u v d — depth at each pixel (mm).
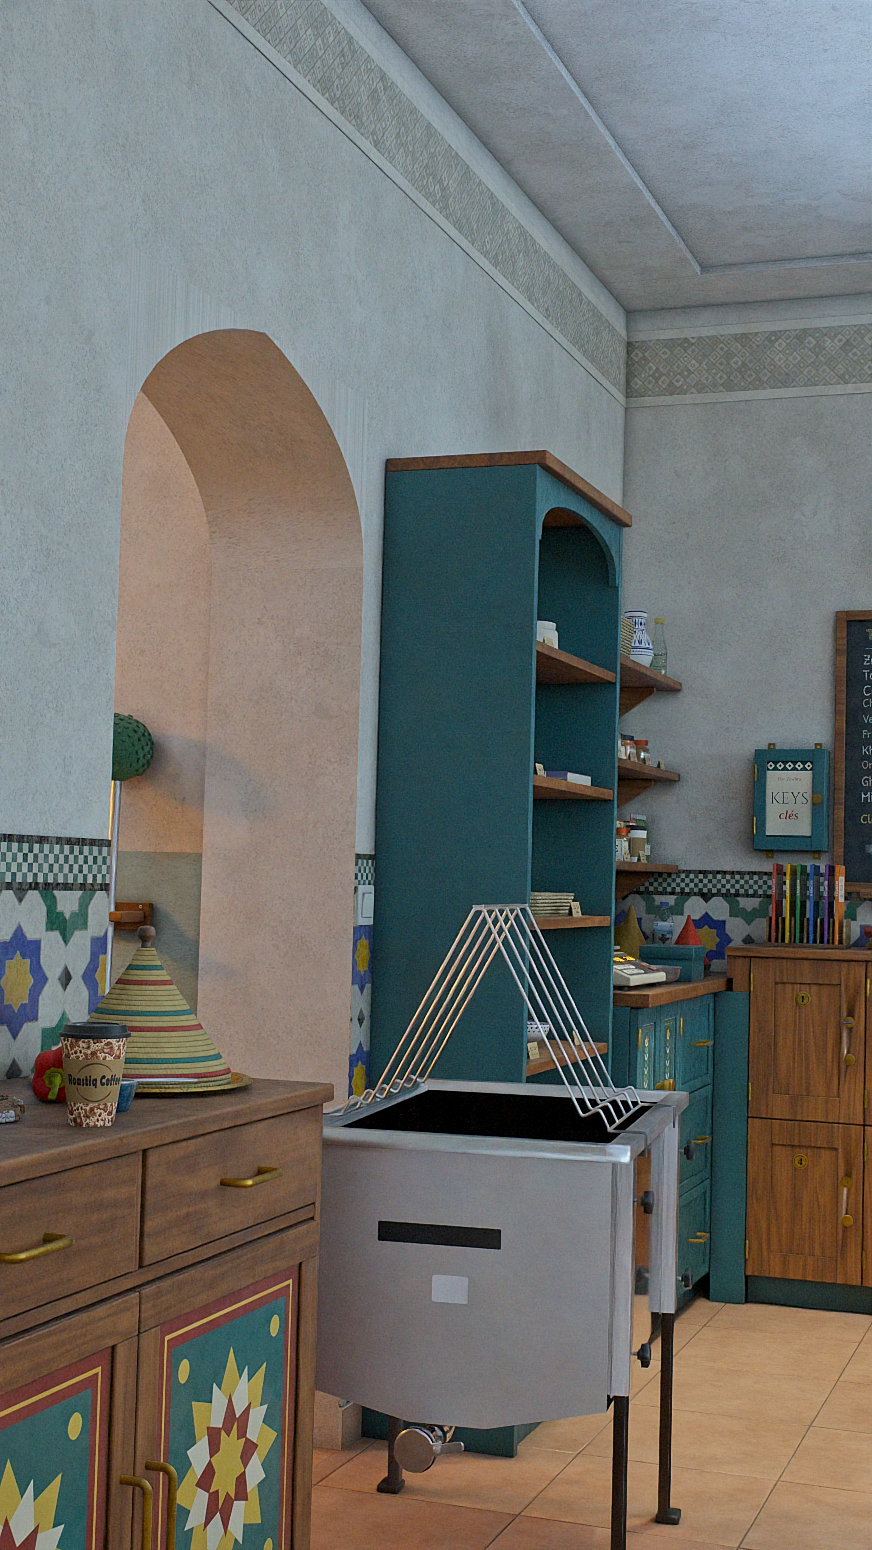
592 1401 2830
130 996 2578
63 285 2799
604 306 5681
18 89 2682
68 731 2820
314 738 3919
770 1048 5245
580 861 4518
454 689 3928
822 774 5541
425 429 4243
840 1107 5169
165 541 4125
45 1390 2020
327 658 3920
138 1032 2542
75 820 2841
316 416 3719
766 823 5595
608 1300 2833
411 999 3919
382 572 4004
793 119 4464
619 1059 4492
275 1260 2551
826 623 5661
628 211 5037
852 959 5171
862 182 4850
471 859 3892
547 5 3916
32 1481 1997
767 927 5389
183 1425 2318
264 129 3445
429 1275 2901
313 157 3652
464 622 3929
